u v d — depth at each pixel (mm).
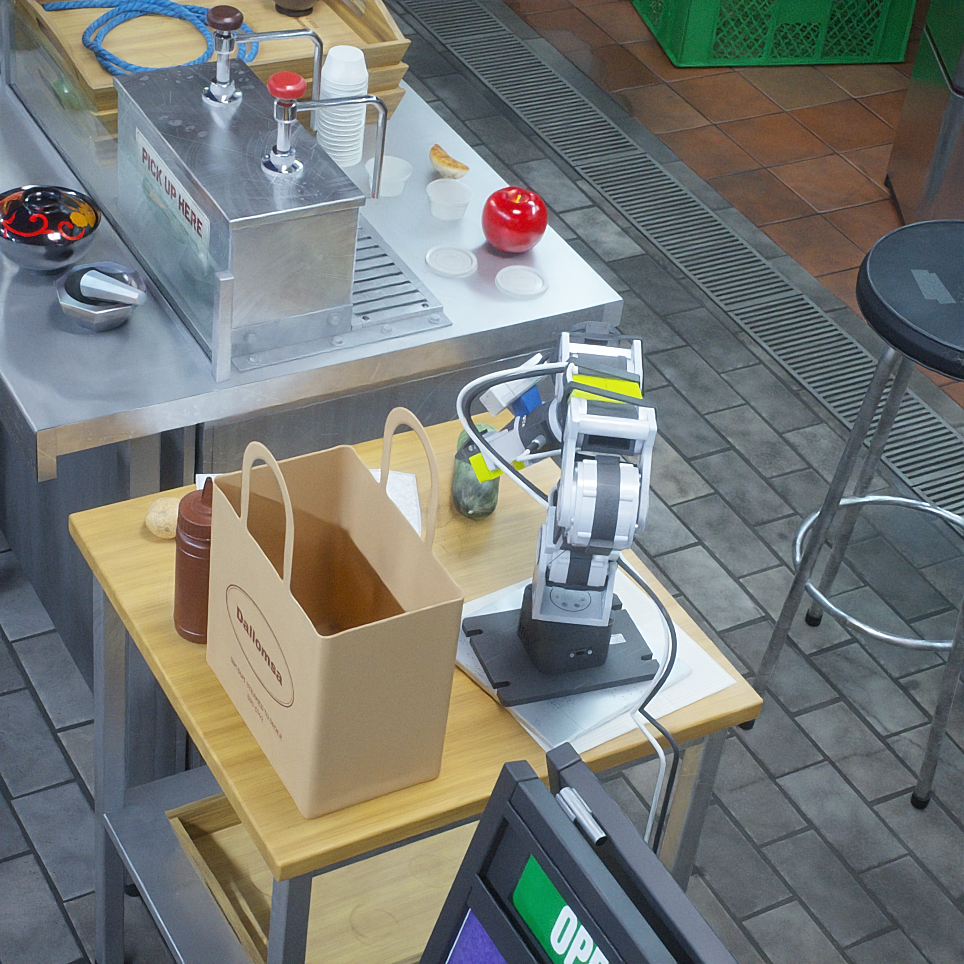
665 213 4444
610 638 2144
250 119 2442
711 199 4518
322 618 2181
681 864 2328
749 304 4199
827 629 3448
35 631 3227
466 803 2014
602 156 4607
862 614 3485
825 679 3353
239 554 1961
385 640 1869
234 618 2016
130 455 2355
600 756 2084
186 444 2387
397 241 2623
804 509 3691
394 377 2461
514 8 5139
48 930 2781
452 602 1884
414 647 1896
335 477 2064
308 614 2163
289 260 2341
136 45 2777
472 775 2041
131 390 2315
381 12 2827
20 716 3082
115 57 2706
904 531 3677
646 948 1650
